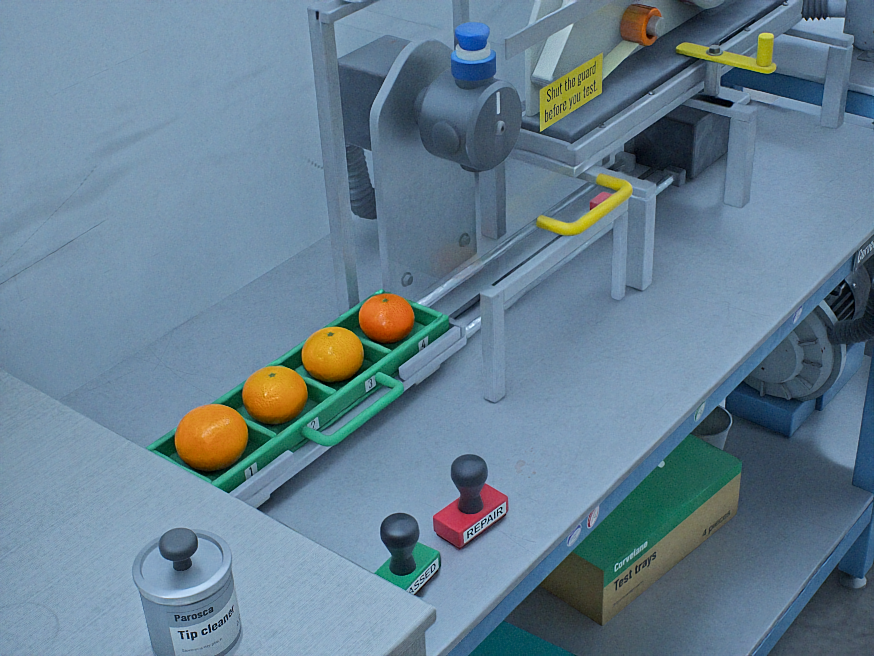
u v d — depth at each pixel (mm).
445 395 1326
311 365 1268
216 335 1431
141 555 852
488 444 1260
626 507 1836
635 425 1274
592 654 1754
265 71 1514
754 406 2213
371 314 1317
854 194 1623
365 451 1259
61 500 1004
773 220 1580
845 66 1721
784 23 1716
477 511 1149
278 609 902
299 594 913
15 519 989
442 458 1246
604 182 1313
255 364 1384
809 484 2010
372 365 1311
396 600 904
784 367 2137
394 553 1077
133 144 1396
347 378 1278
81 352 1431
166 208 1461
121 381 1369
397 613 895
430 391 1332
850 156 1705
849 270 1569
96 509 994
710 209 1608
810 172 1674
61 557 953
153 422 1310
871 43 1854
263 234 1597
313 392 1260
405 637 879
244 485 1158
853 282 2230
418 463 1242
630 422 1278
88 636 889
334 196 1318
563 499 1192
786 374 2141
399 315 1316
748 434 2113
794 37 1927
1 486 1021
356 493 1211
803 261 1503
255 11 1472
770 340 1437
